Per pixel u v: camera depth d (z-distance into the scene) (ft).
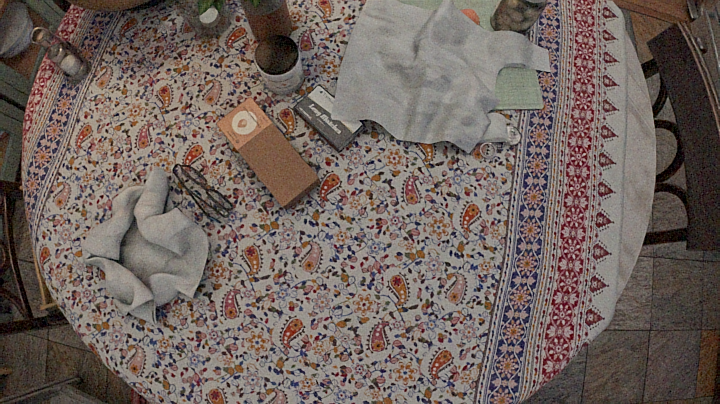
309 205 2.153
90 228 2.120
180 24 2.365
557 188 2.178
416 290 2.074
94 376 4.246
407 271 2.092
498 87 2.274
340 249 2.111
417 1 2.381
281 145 2.046
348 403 1.961
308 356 2.009
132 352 1.953
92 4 1.946
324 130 2.156
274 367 1.996
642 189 2.184
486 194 2.169
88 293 2.023
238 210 2.146
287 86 2.161
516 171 2.194
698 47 2.020
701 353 4.301
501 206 2.157
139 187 2.090
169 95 2.271
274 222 2.135
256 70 2.299
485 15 2.369
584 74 2.317
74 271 2.048
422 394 1.971
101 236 1.909
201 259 2.070
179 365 1.973
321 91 2.199
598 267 2.093
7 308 4.372
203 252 2.064
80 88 2.286
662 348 4.329
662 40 2.216
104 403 3.848
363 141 2.220
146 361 1.948
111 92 2.278
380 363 2.004
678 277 4.496
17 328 2.511
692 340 4.336
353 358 2.008
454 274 2.089
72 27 2.372
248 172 2.185
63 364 4.261
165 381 1.929
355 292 2.071
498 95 2.264
